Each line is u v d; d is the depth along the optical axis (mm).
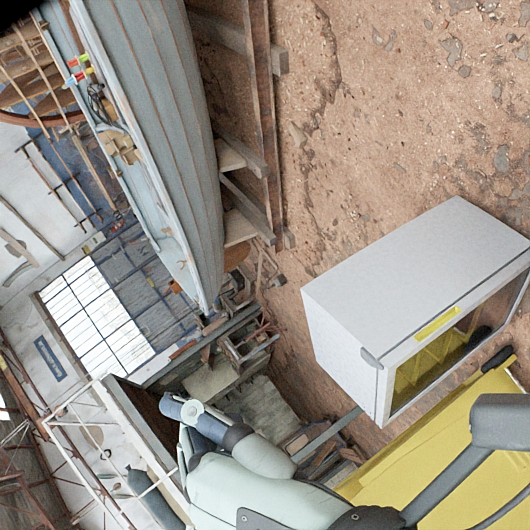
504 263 1204
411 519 151
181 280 3342
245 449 179
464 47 869
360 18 1037
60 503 9004
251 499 167
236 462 178
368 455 5999
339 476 7358
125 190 2818
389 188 1703
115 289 9497
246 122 2254
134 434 4020
